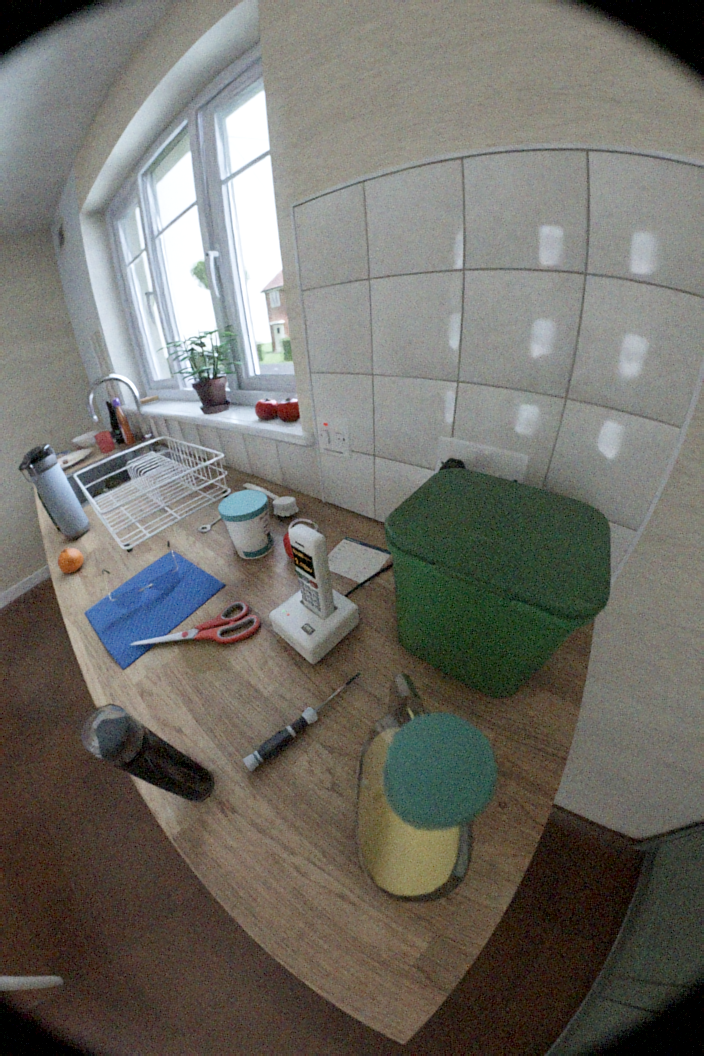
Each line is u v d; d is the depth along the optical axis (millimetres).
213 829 236
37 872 529
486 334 347
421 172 266
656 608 355
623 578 377
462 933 146
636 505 321
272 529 663
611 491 337
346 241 382
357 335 463
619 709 468
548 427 357
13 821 657
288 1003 346
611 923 373
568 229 219
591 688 497
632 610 384
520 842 204
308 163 332
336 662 397
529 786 246
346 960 138
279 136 318
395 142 256
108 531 715
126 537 684
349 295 432
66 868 584
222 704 354
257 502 547
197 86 354
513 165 206
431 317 378
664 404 249
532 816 221
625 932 316
